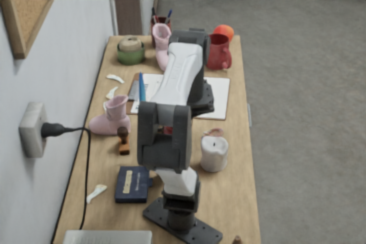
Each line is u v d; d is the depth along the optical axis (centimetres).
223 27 188.0
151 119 92.9
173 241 124.6
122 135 145.2
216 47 174.4
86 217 130.6
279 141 282.1
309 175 262.2
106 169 143.6
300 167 266.7
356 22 380.4
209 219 129.5
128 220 129.7
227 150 140.7
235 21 384.2
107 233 106.3
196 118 159.6
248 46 357.2
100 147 150.5
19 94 106.2
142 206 133.1
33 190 115.1
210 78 175.6
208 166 141.1
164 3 407.8
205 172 142.1
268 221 240.0
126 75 178.4
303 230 235.8
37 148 108.9
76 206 133.4
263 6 401.6
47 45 125.2
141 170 140.4
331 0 407.6
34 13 110.3
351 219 240.2
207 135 152.2
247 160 145.5
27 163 111.1
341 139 282.6
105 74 179.0
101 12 191.3
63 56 139.5
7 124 99.8
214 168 141.0
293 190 254.6
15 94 104.0
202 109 123.0
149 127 93.5
